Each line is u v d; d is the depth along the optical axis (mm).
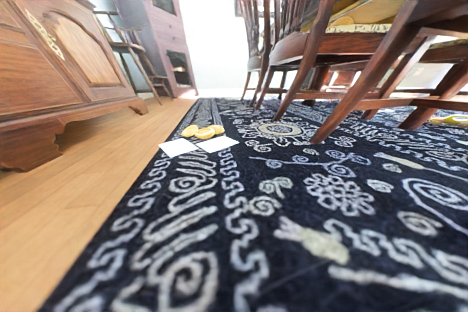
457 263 149
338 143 441
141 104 869
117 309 121
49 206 229
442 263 149
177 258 156
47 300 126
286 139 476
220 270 145
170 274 143
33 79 359
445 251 159
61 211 219
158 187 262
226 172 304
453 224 189
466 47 616
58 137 527
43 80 381
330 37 472
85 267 149
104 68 612
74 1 519
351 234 178
